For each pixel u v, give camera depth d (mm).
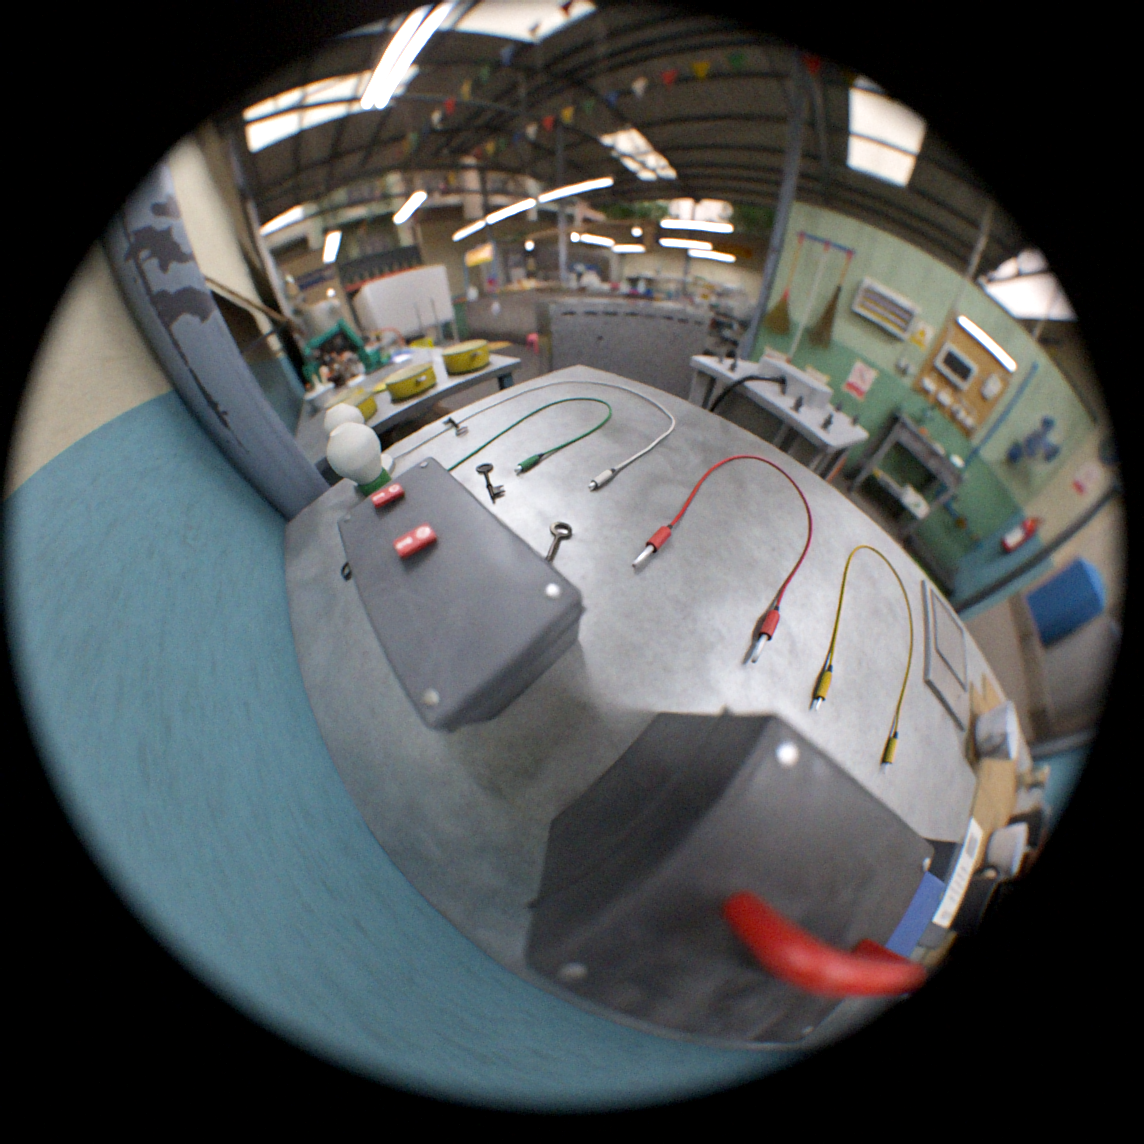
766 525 260
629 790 92
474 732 160
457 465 330
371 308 2217
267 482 254
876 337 704
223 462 180
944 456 561
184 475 97
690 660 185
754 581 221
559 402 428
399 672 99
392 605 118
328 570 242
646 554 231
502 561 131
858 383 1069
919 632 151
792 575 217
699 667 181
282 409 534
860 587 203
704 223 1594
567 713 168
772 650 181
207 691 65
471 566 130
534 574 127
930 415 596
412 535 133
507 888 88
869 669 149
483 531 143
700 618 204
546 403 429
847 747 114
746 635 192
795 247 682
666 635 198
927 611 156
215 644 93
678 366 1559
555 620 115
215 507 148
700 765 68
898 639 156
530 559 132
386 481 248
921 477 927
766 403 406
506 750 153
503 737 158
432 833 110
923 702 101
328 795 108
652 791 77
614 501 282
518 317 3283
